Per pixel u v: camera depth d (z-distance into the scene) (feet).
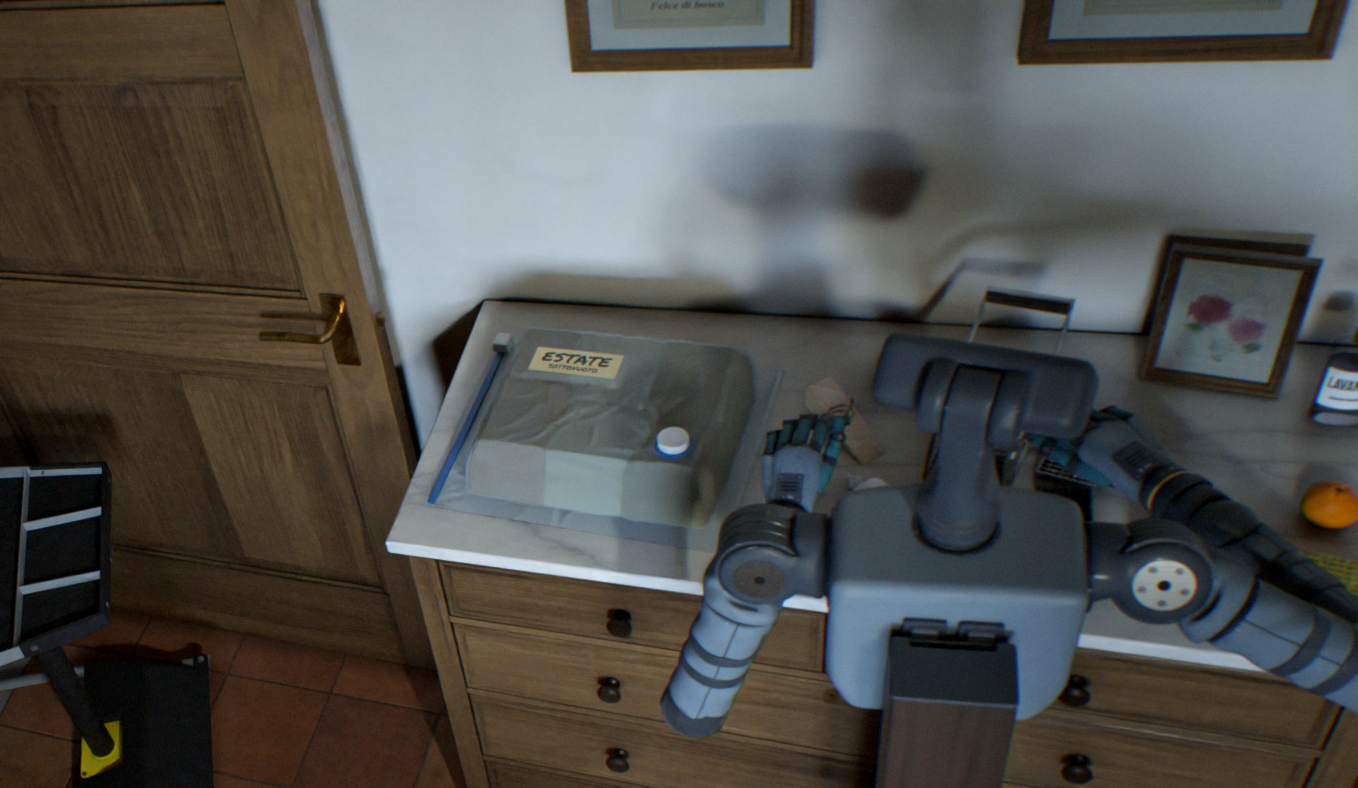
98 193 8.489
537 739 8.601
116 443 10.299
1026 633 5.003
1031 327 7.317
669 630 7.372
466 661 8.261
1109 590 4.998
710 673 5.867
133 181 8.302
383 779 10.384
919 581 5.034
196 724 10.709
